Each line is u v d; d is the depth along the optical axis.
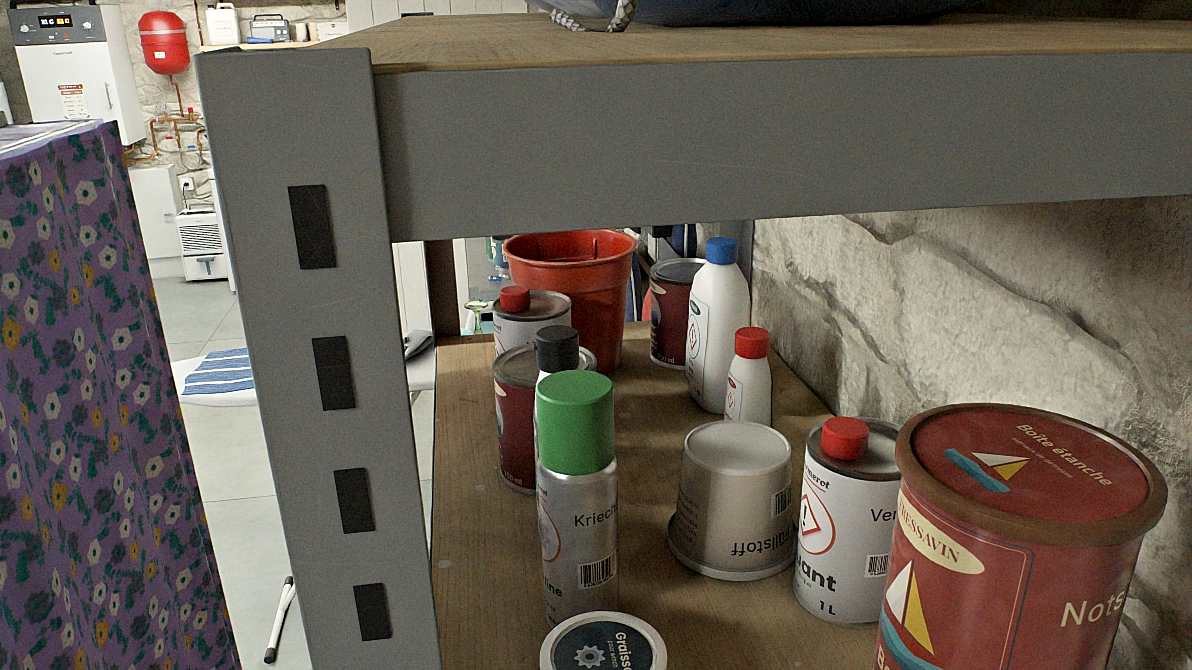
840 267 0.887
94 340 0.786
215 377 2.221
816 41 0.241
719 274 0.885
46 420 0.703
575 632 0.540
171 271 5.948
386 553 0.230
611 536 0.581
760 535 0.654
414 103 0.189
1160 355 0.474
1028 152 0.220
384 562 0.230
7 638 0.592
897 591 0.444
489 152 0.196
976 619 0.399
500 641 0.603
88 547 0.760
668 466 0.825
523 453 0.768
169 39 5.269
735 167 0.208
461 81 0.189
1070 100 0.216
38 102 5.191
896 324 0.778
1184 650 0.471
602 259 0.939
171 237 5.839
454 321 1.154
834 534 0.586
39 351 0.696
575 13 0.699
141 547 0.853
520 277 0.971
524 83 0.192
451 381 1.020
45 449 0.701
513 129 0.195
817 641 0.596
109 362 0.839
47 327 0.709
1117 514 0.373
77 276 0.762
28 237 0.684
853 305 0.864
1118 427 0.511
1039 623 0.386
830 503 0.581
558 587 0.589
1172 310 0.463
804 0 0.353
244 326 0.199
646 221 0.209
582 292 0.953
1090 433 0.443
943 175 0.218
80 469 0.754
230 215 0.189
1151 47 0.218
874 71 0.205
